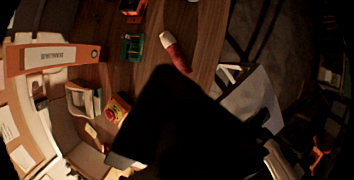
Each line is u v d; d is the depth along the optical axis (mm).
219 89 1018
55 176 203
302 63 727
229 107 341
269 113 315
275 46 787
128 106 294
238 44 872
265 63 867
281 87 892
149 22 263
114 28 277
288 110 940
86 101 285
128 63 303
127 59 281
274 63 843
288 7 552
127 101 307
